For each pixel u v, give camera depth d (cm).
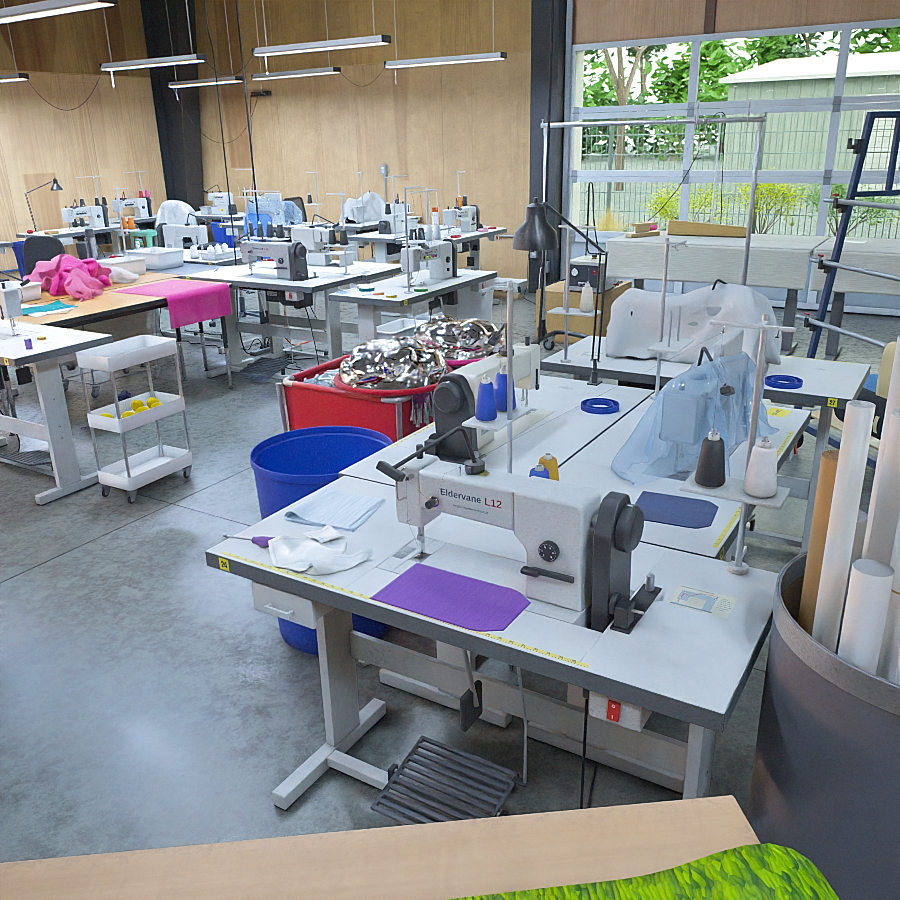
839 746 134.8
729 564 183.3
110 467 426.5
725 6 767.6
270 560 192.8
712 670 149.7
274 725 255.4
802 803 144.3
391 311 515.5
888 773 129.5
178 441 499.3
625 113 837.3
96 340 416.0
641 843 52.1
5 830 218.8
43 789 232.4
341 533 205.0
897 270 561.3
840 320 623.1
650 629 162.4
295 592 185.6
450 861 51.2
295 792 224.5
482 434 256.7
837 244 430.9
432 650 290.6
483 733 249.7
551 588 170.1
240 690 272.1
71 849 212.4
